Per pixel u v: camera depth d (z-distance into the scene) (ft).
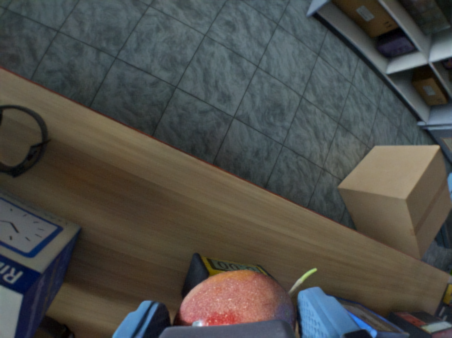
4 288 0.305
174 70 3.616
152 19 3.380
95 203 0.769
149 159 0.828
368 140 5.353
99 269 0.787
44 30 2.763
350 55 4.959
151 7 3.345
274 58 4.246
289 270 1.100
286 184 4.569
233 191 0.958
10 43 2.577
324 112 4.773
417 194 3.644
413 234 3.772
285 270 1.092
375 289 1.402
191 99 3.768
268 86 4.250
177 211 0.882
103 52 3.171
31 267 0.403
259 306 0.348
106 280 0.799
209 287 0.384
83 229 0.758
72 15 2.896
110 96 3.297
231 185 0.952
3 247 0.395
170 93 3.634
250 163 4.252
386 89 5.520
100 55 3.160
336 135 4.944
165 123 3.655
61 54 2.927
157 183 0.846
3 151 0.626
